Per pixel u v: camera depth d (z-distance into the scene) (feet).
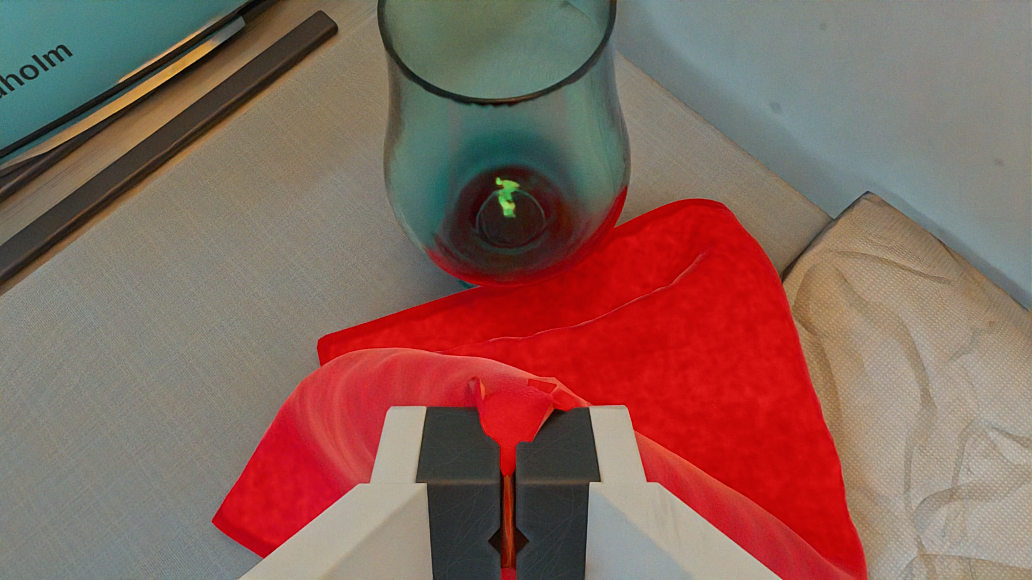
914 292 0.785
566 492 0.282
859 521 0.715
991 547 0.703
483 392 0.327
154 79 0.987
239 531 0.731
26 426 0.789
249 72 1.007
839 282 0.797
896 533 0.710
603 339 0.729
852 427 0.746
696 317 0.720
